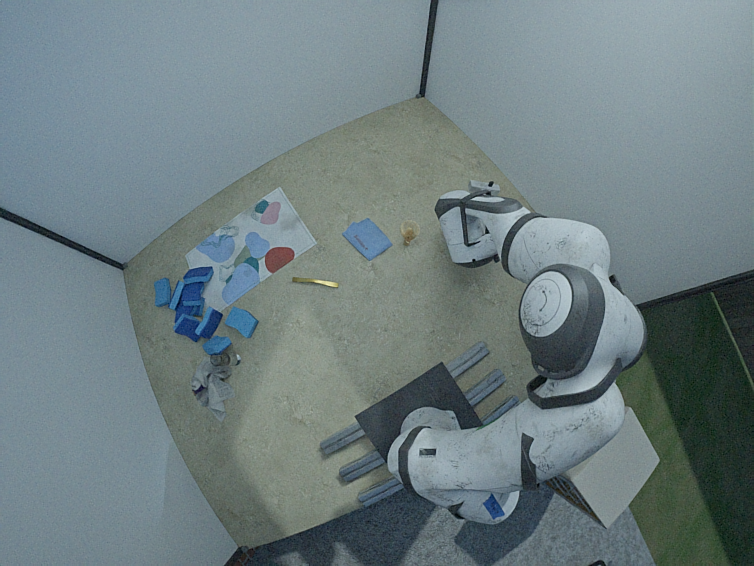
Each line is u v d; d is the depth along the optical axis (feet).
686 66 0.815
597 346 0.676
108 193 1.982
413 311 2.746
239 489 2.172
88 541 0.821
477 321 2.714
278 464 2.287
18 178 1.132
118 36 1.023
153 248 2.961
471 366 2.587
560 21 1.330
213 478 2.188
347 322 2.715
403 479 1.128
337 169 3.231
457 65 2.668
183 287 2.555
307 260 2.897
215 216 3.070
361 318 2.727
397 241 2.956
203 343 2.630
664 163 1.301
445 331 2.688
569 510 4.162
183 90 1.762
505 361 2.593
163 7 1.067
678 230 1.421
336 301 2.774
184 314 2.430
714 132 0.867
